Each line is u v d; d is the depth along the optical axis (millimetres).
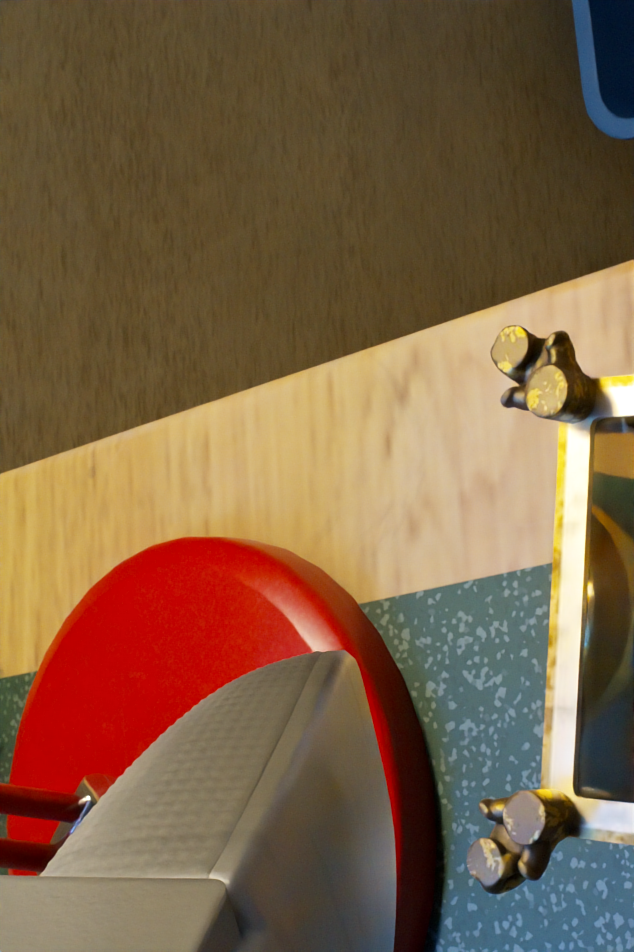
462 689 482
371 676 489
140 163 850
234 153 894
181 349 845
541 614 466
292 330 897
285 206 911
